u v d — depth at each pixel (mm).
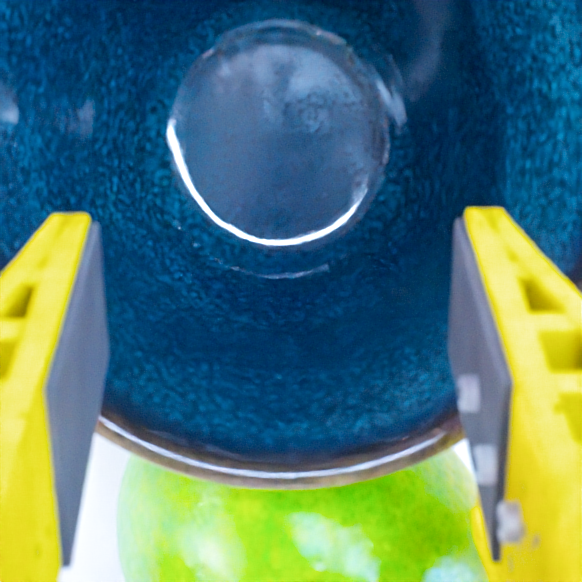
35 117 200
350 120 241
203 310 223
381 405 188
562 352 126
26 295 135
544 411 112
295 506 196
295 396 198
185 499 203
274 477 173
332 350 212
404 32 229
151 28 227
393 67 237
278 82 240
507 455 122
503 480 123
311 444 180
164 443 173
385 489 199
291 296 233
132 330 201
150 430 174
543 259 138
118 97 227
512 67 204
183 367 200
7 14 185
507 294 131
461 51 218
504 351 123
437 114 230
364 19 235
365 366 203
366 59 239
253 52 240
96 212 217
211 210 241
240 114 240
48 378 120
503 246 140
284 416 190
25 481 109
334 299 229
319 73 240
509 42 203
